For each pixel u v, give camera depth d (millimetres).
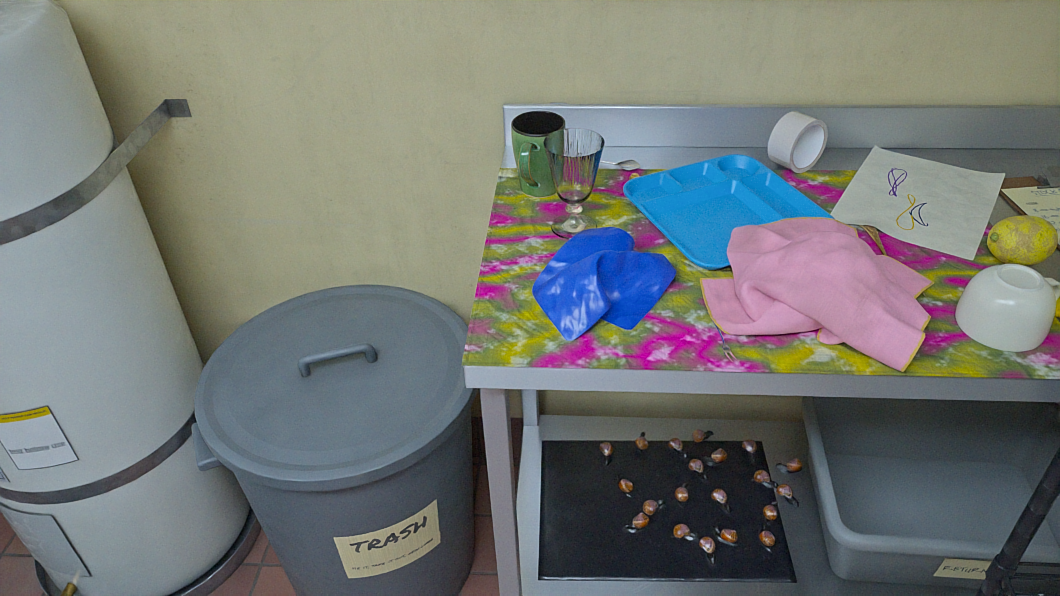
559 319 1077
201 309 1814
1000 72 1370
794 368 1011
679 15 1342
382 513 1406
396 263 1700
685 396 1893
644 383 1037
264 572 1822
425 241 1661
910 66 1372
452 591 1724
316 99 1477
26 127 1155
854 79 1392
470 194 1584
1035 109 1388
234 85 1469
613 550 1615
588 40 1378
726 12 1335
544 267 1191
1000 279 1011
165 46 1431
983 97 1399
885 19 1326
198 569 1757
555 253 1219
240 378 1462
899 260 1183
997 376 990
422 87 1450
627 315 1093
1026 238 1114
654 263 1119
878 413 1711
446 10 1361
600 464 1788
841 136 1441
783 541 1621
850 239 1029
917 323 999
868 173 1379
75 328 1324
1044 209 1272
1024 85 1381
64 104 1210
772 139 1361
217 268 1738
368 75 1442
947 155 1425
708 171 1378
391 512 1415
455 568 1688
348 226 1649
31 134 1164
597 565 1589
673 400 1904
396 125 1500
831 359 1022
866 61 1372
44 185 1202
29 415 1358
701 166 1382
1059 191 1313
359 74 1441
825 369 1008
